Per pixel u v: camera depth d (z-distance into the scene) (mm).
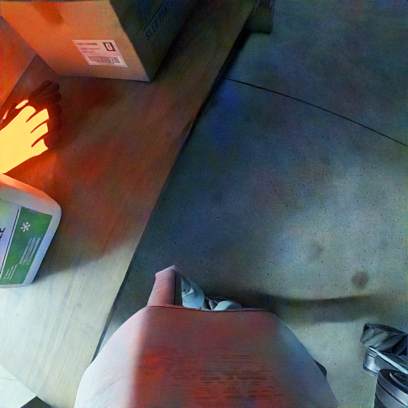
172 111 436
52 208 392
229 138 667
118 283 379
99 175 429
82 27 333
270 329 62
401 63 642
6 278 331
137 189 411
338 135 622
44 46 406
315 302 538
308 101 658
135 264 627
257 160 641
